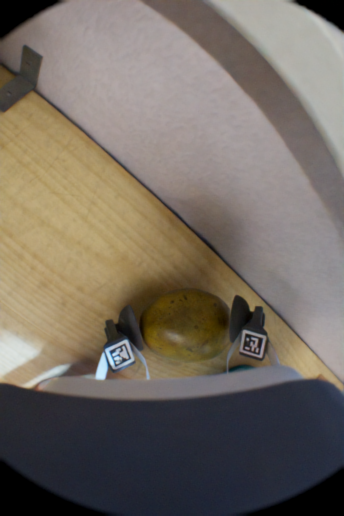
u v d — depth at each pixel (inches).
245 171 6.57
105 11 3.46
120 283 9.06
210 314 7.93
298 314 12.99
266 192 6.81
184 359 7.82
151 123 6.72
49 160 7.65
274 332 14.00
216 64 4.08
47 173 7.64
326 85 2.03
